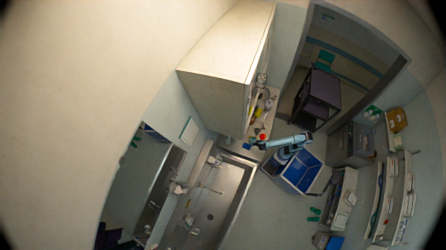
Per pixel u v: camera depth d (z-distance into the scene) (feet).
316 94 5.095
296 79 9.701
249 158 5.154
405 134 1.912
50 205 0.427
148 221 2.108
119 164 1.309
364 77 6.908
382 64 4.735
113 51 0.896
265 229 5.785
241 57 1.740
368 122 4.388
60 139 0.610
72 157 0.736
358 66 6.646
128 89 1.221
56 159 0.571
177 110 2.241
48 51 0.346
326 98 4.937
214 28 2.221
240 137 3.315
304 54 9.077
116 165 1.285
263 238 5.549
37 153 0.389
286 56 4.441
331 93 5.001
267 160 6.969
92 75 0.791
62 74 0.527
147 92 1.497
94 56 0.743
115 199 1.277
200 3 1.677
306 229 5.236
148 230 2.150
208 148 3.968
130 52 1.073
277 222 5.846
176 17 1.412
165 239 2.878
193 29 1.835
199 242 4.299
